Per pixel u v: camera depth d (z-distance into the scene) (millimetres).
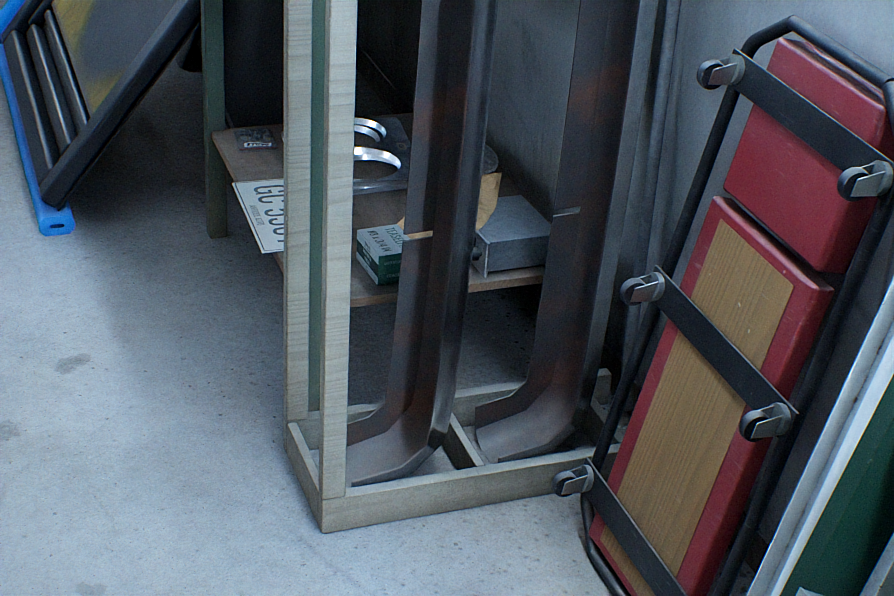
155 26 3447
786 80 2165
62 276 3281
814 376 2062
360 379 2994
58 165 3427
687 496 2302
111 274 3300
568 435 2742
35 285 3242
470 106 2335
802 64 2135
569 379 2808
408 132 3388
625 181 2506
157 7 3495
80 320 3129
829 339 2039
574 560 2550
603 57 2527
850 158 2017
